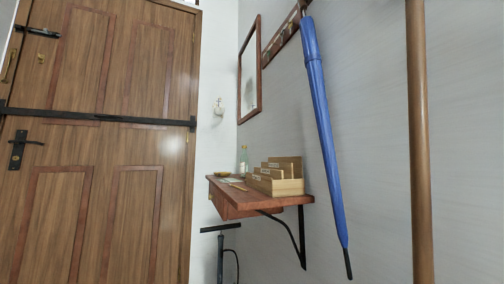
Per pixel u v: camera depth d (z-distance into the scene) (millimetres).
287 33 675
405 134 301
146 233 1013
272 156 764
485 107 221
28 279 818
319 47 518
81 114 980
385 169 328
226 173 1027
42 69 965
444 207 251
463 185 235
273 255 707
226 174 1031
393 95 322
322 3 517
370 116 361
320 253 469
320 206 478
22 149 884
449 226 245
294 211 589
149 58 1172
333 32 470
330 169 392
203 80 1321
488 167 216
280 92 728
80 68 1021
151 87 1148
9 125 883
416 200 243
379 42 352
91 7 1102
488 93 219
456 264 237
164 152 1125
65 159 941
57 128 949
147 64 1161
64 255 874
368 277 346
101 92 1045
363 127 374
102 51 1076
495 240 208
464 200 233
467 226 229
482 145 222
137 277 966
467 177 232
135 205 1015
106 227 955
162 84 1176
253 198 464
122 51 1128
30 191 869
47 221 871
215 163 1256
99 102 1033
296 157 553
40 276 833
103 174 991
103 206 969
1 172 847
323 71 497
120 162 1030
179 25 1297
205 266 1128
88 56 1045
